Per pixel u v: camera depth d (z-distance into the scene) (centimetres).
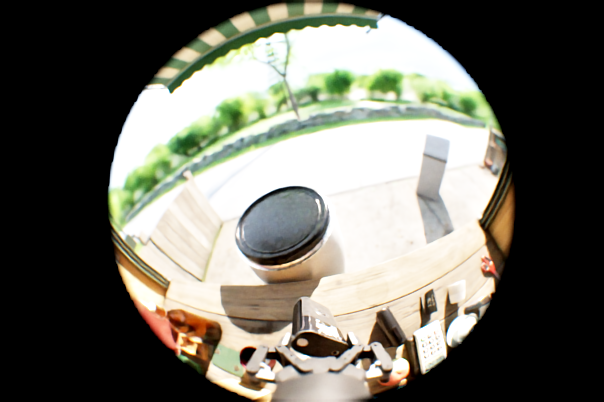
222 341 29.5
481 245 30.2
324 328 15.3
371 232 151.4
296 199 65.9
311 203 61.5
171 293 44.8
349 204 191.6
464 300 21.4
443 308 24.1
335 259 58.3
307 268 49.1
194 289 47.5
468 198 135.5
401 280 37.2
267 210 64.8
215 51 46.6
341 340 13.3
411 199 169.8
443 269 33.4
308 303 22.6
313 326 14.6
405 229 141.0
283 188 74.4
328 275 57.8
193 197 163.5
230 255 168.8
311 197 64.5
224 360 23.0
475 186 144.1
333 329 16.1
